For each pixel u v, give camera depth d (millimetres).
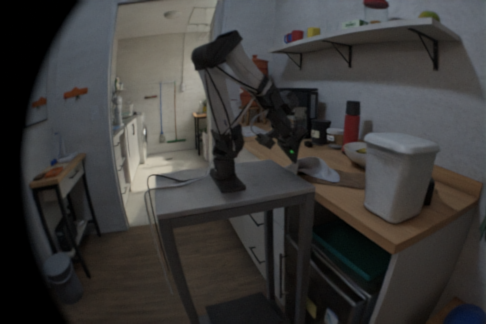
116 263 1493
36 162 977
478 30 631
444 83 840
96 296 1107
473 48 678
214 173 750
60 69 1211
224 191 657
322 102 1610
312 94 1470
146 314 1128
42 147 1078
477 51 667
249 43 2044
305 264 815
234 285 1530
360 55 1235
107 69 1482
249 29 1997
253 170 849
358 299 699
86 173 1626
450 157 875
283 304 1286
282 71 2050
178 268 584
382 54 1100
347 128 1206
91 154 1618
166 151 4610
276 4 1999
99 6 1214
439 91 870
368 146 639
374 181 641
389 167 585
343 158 1185
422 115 971
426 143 577
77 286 1023
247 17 1946
